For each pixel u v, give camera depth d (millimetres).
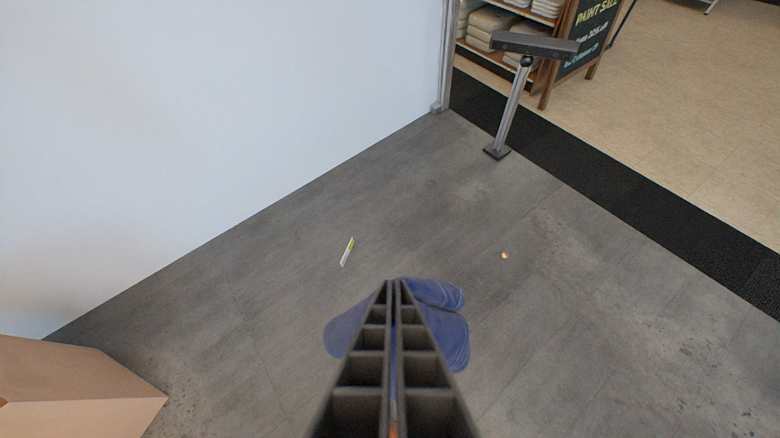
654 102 2013
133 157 500
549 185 744
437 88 897
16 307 539
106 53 398
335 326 230
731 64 2194
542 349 533
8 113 377
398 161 831
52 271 538
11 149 401
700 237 1420
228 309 619
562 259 628
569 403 484
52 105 398
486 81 2299
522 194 734
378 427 70
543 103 2001
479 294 598
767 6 2643
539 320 561
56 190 462
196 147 556
